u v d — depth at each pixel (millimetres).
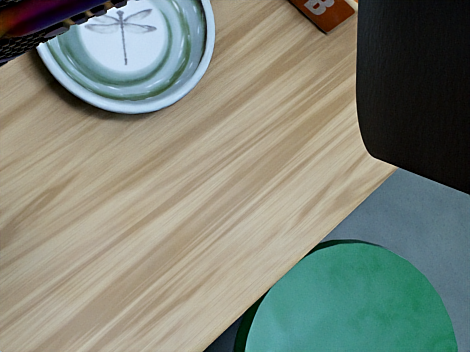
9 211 302
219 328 332
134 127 329
